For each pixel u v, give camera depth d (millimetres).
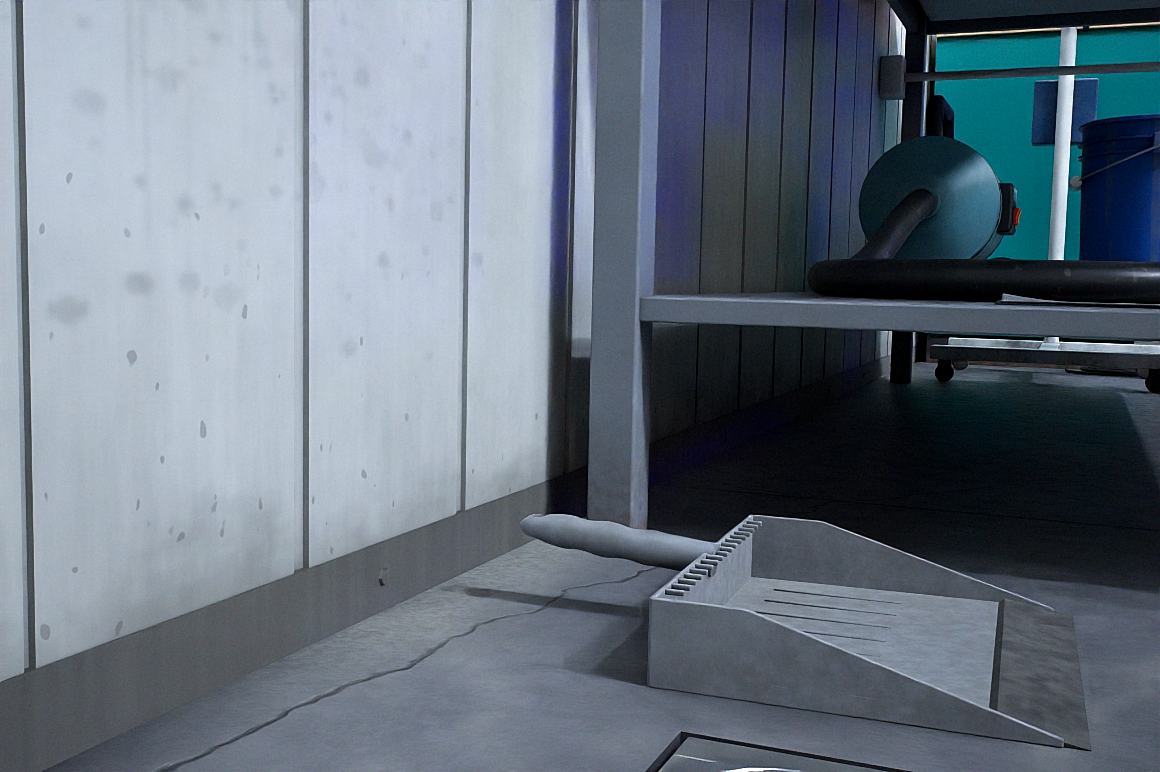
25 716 498
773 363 1728
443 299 811
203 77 579
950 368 2609
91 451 526
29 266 489
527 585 827
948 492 1233
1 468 482
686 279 1315
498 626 730
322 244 678
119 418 540
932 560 929
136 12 537
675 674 622
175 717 572
